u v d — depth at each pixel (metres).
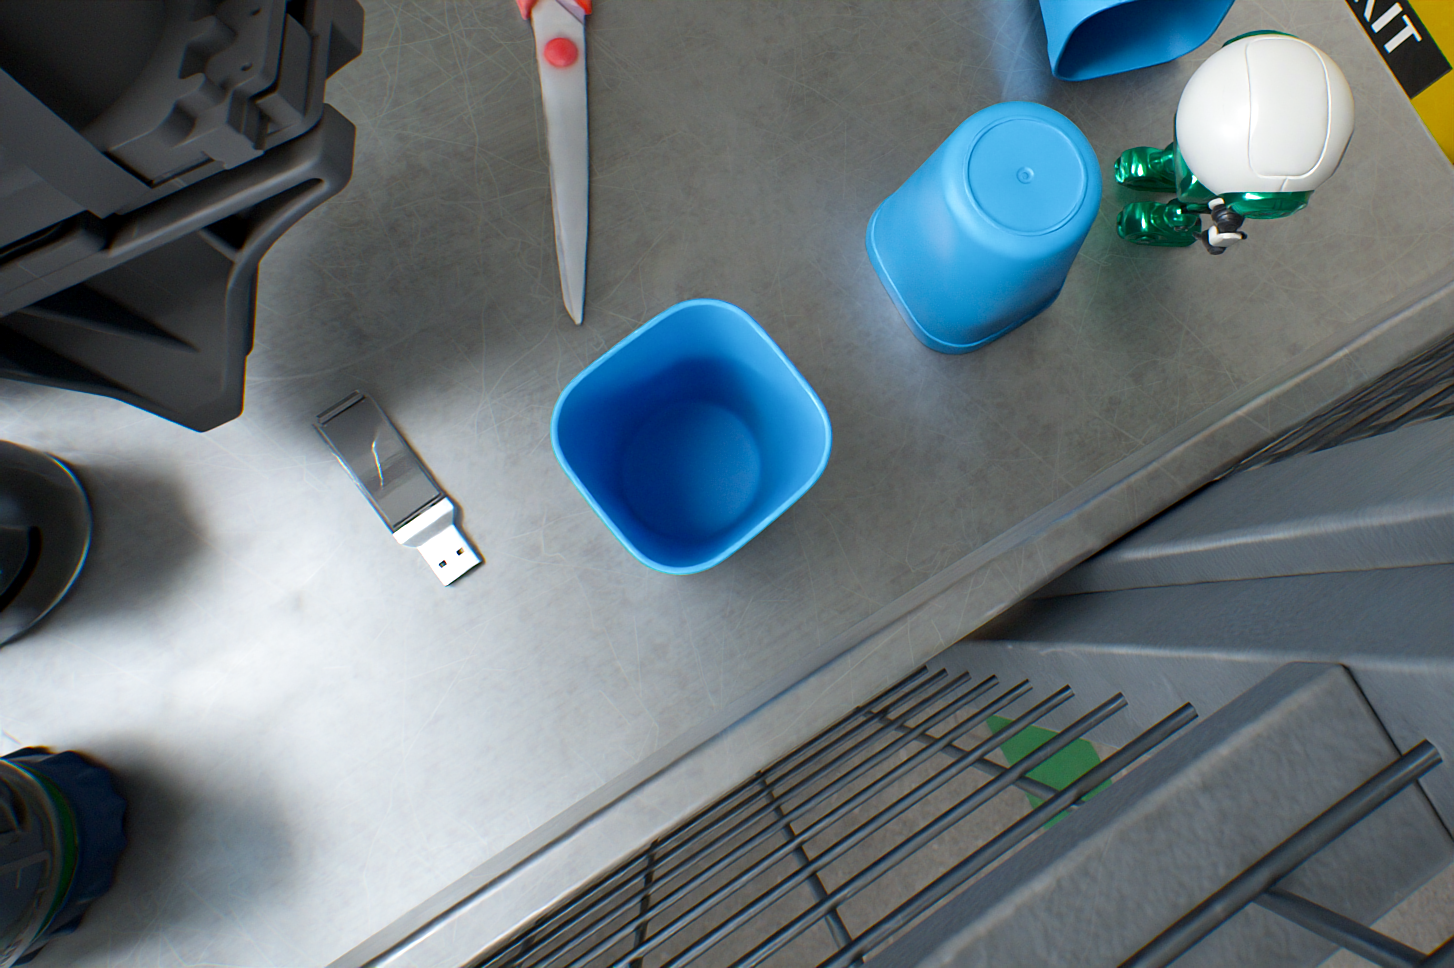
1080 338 0.529
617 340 0.499
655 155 0.518
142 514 0.462
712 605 0.483
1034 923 0.203
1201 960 0.206
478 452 0.482
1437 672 0.196
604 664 0.473
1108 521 0.422
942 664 0.590
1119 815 0.210
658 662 0.476
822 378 0.508
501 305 0.495
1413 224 0.565
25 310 0.346
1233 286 0.545
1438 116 1.161
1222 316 0.541
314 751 0.454
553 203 0.502
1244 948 0.207
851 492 0.500
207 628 0.457
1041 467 0.514
